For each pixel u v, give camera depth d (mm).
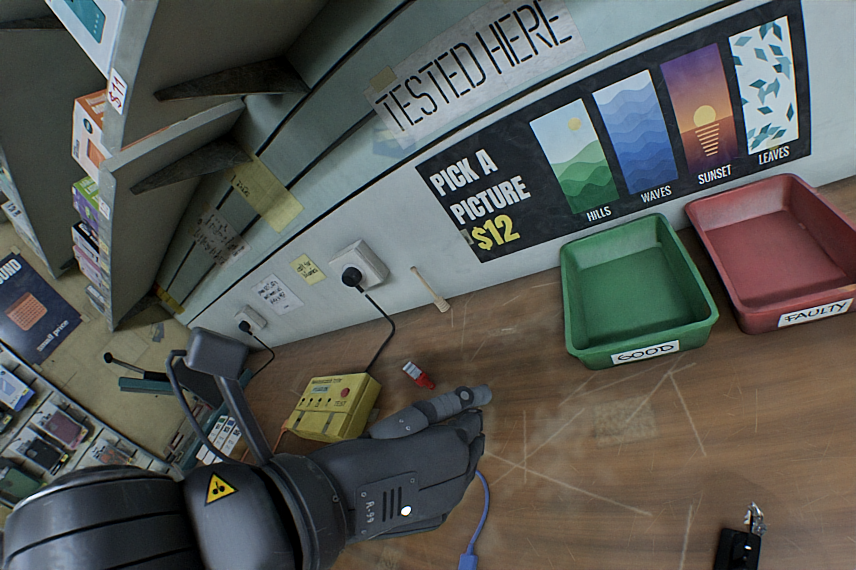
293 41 339
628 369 303
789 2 164
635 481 220
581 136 347
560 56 289
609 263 426
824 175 252
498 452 324
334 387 537
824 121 217
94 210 365
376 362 605
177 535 76
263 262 728
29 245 743
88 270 596
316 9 298
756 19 189
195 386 820
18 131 320
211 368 116
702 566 144
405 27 308
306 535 108
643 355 287
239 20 219
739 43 211
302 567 108
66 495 56
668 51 248
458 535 272
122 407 964
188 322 1223
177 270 910
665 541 172
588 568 189
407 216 514
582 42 271
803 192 240
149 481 80
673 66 256
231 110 403
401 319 672
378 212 524
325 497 122
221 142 456
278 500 113
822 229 219
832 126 216
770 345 215
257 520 98
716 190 330
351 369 640
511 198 437
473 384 423
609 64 282
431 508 168
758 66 217
